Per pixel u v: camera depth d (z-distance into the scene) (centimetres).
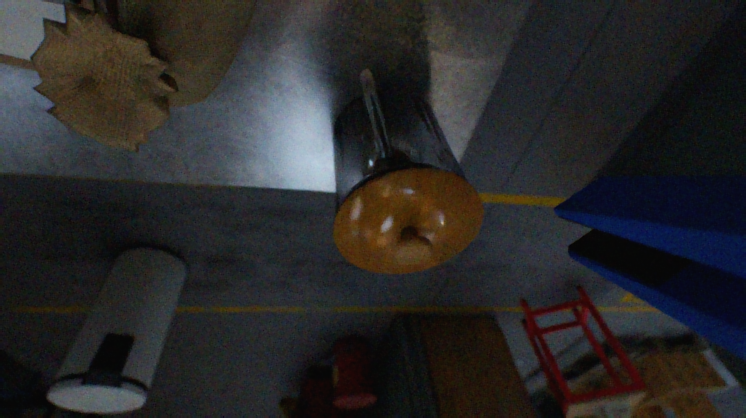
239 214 166.7
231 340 261.4
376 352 301.8
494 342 254.1
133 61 13.6
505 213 183.2
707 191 8.8
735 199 8.0
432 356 238.9
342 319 252.7
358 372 255.4
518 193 173.1
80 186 146.7
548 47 121.2
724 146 118.1
